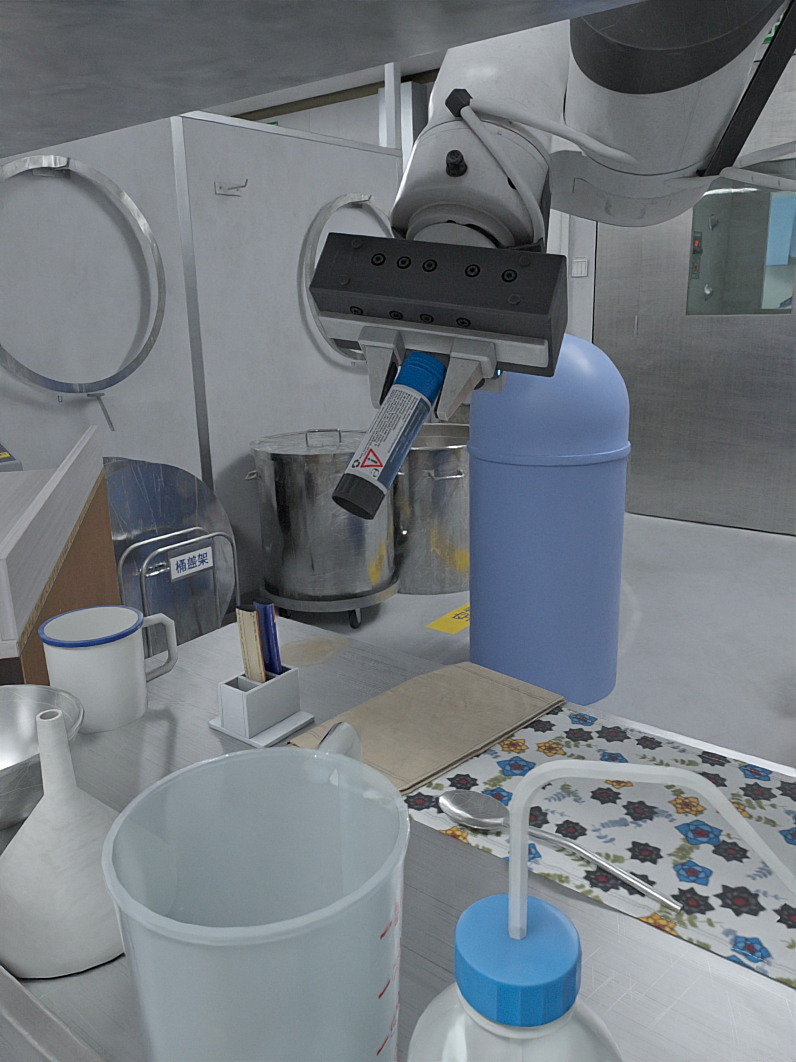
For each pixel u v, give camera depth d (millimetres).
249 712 672
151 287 2744
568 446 2208
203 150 2828
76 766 653
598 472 2250
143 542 2412
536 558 2300
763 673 2605
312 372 3404
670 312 4136
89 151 2506
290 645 872
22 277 2400
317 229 3227
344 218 3422
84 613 752
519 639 2382
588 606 2347
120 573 2363
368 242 463
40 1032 355
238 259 3015
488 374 458
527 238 469
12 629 774
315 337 3388
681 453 4262
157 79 401
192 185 2813
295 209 3200
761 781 606
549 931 266
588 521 2276
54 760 469
